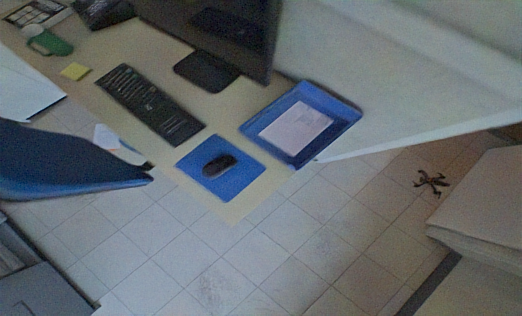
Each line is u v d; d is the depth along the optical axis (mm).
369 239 1144
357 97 491
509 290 820
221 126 560
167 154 537
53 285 981
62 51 607
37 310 858
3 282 868
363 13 298
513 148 1144
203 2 324
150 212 1189
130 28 660
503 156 1148
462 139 1314
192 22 400
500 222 866
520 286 808
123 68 592
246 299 1062
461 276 983
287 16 410
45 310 875
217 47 435
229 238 1147
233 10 301
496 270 907
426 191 1219
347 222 1170
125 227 1165
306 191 1221
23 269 1037
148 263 1112
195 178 515
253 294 1068
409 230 1157
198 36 439
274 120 560
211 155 532
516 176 989
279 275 1094
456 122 377
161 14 445
